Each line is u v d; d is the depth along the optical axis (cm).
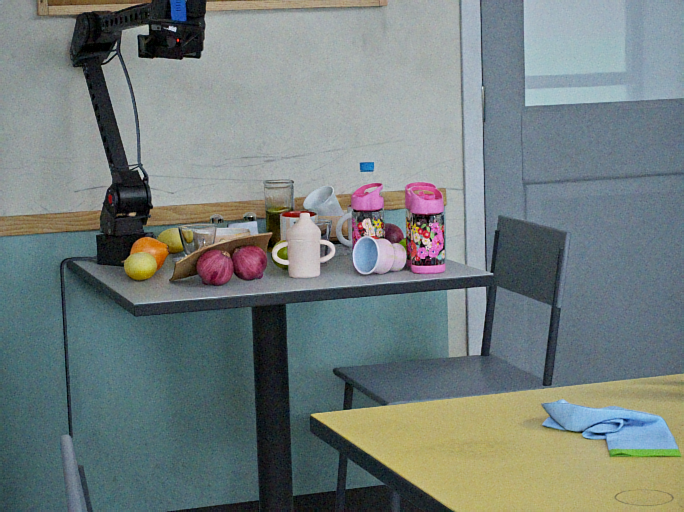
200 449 413.9
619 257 446.9
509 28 428.7
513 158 433.2
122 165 376.5
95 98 381.8
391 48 418.8
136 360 406.1
